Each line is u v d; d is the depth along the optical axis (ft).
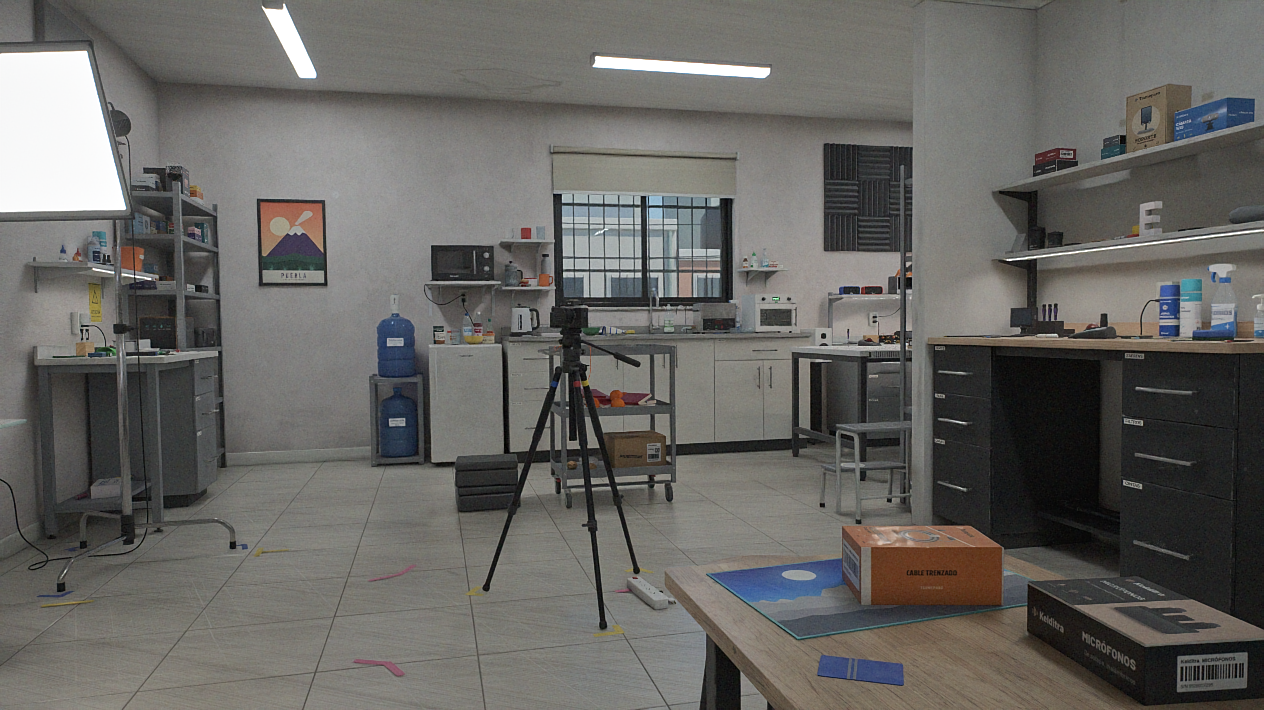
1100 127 11.504
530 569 10.643
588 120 20.777
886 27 15.580
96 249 14.175
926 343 12.421
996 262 12.659
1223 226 8.855
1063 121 12.172
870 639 3.069
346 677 7.418
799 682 2.709
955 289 12.504
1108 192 11.394
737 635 3.125
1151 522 8.637
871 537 3.563
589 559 11.071
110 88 15.707
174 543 12.164
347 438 19.682
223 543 12.129
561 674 7.424
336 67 17.560
